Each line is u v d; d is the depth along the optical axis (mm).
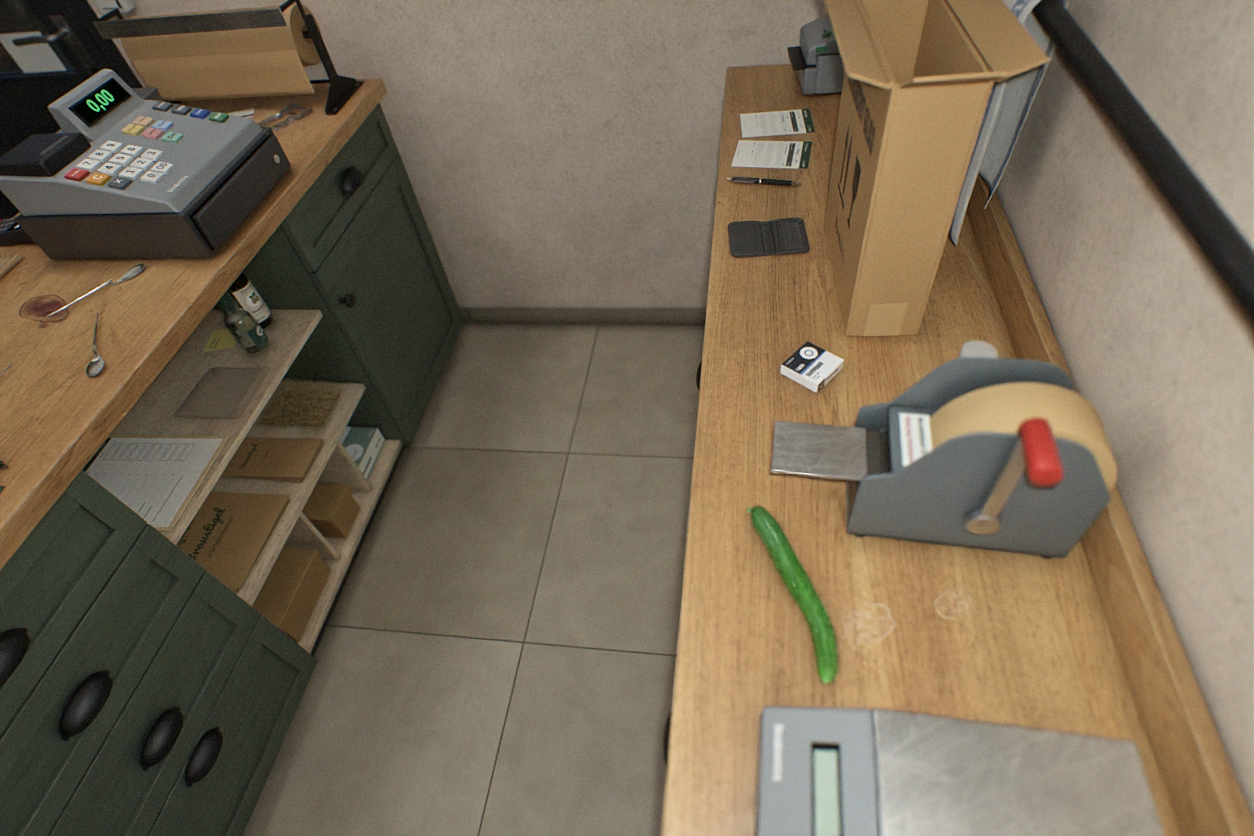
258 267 1532
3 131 2131
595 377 2241
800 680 662
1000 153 953
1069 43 679
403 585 1800
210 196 1296
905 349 941
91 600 1019
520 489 1969
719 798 602
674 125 1824
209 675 1260
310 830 1434
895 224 825
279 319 1602
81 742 1011
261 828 1446
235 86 1619
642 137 1861
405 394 1971
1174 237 613
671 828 591
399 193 1901
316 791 1484
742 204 1221
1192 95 594
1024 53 694
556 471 1999
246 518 1535
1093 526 699
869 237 842
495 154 1958
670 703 1529
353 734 1557
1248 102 527
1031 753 535
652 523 1847
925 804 519
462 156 1976
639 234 2107
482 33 1703
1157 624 594
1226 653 532
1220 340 550
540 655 1634
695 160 1894
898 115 723
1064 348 815
